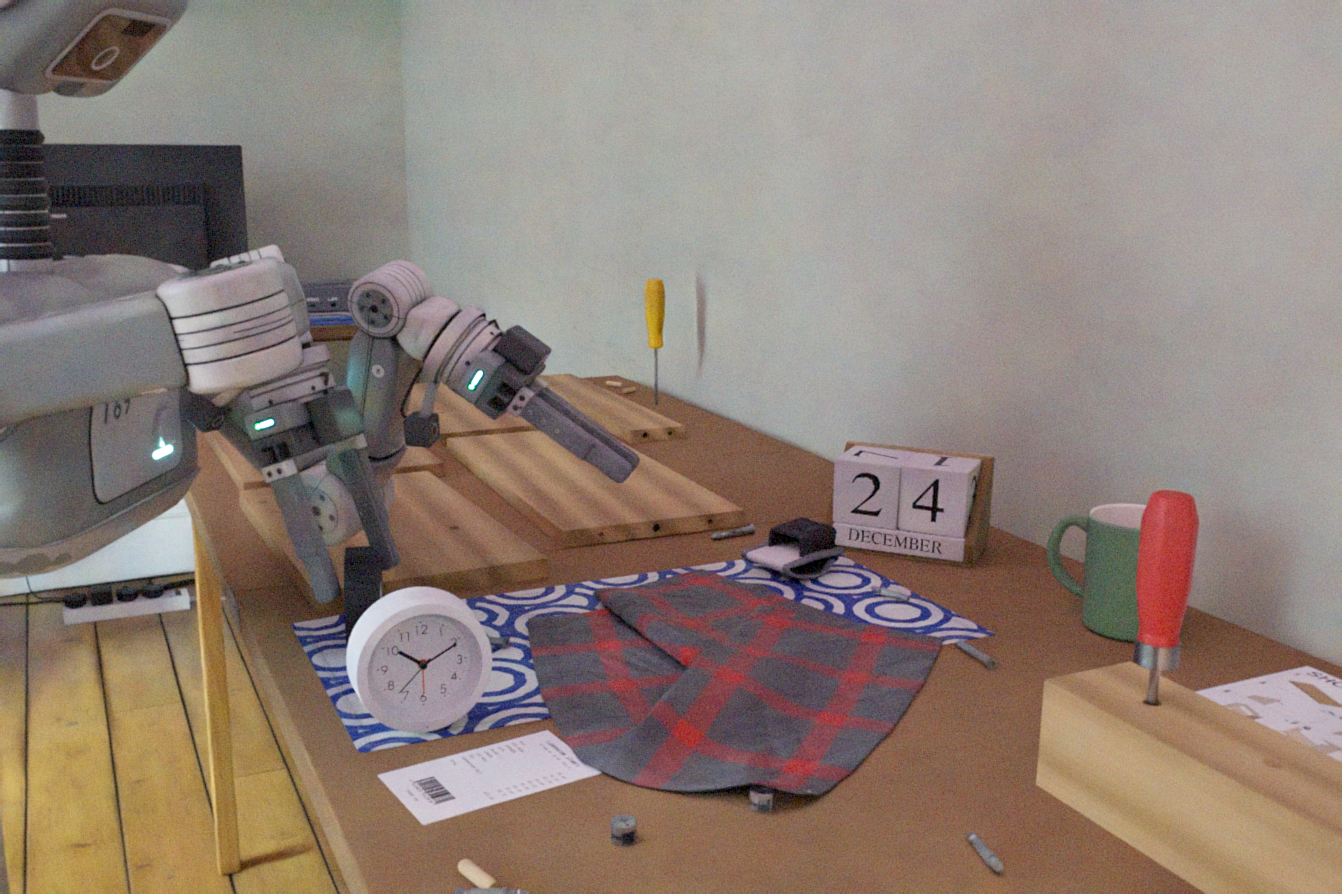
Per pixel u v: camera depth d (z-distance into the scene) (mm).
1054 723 793
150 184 3055
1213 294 1121
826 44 1625
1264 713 918
